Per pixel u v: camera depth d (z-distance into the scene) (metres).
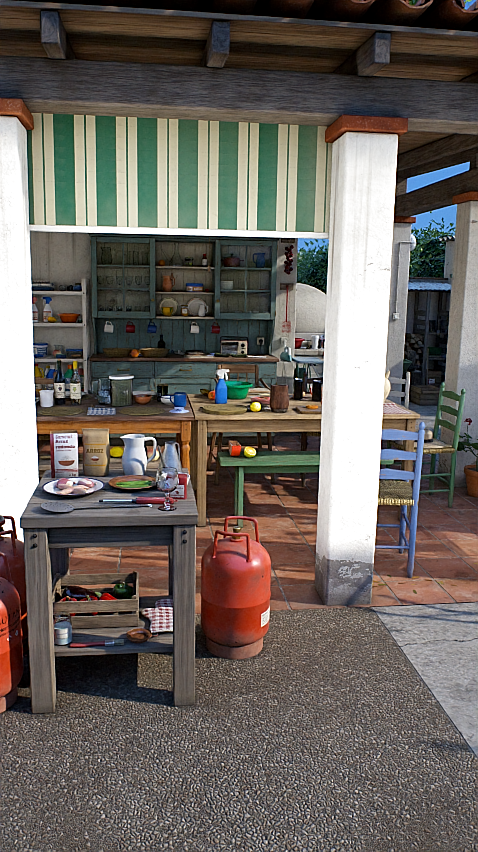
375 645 3.038
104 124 3.138
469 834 1.970
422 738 2.402
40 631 2.444
